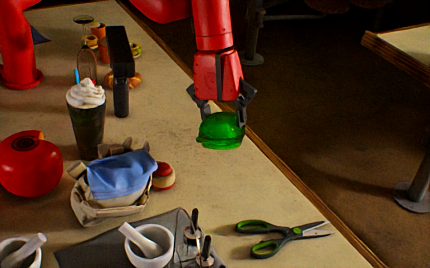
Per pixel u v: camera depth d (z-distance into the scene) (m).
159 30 3.524
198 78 1.010
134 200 1.018
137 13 3.732
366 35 1.939
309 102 2.926
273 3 3.249
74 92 1.074
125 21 1.855
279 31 3.718
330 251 1.032
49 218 1.027
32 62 1.404
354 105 2.952
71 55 1.602
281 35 3.662
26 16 1.814
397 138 2.713
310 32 3.764
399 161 2.543
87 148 1.158
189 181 1.166
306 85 3.088
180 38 3.450
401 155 2.587
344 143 2.623
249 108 2.807
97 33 1.691
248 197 1.142
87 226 1.010
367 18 4.136
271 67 3.235
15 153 1.004
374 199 2.284
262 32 3.671
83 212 0.990
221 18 0.942
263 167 1.235
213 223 1.065
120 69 1.166
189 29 3.586
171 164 1.209
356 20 4.070
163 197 1.114
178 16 0.959
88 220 0.992
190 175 1.184
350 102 2.976
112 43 1.234
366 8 3.360
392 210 2.234
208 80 1.001
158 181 1.106
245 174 1.207
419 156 2.596
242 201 1.129
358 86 3.149
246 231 1.043
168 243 0.962
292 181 1.203
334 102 2.956
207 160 1.236
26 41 1.350
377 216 2.193
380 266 1.011
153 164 1.031
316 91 3.040
